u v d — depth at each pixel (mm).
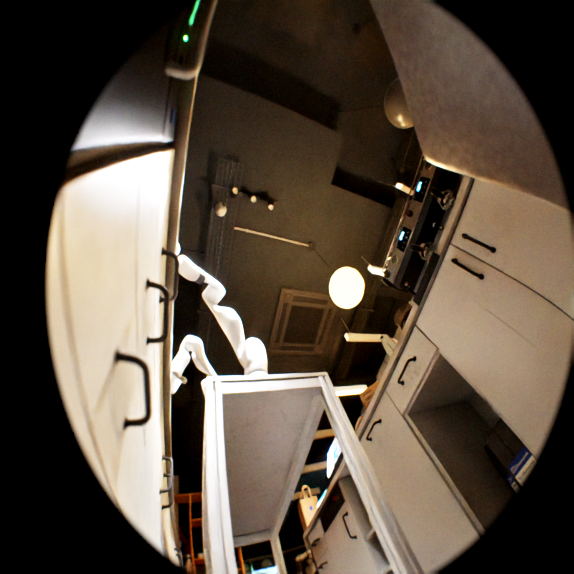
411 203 1434
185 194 2316
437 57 360
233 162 2295
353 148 3077
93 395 196
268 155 2457
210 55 2151
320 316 3535
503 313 751
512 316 722
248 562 5639
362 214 3138
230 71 2277
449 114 422
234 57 2235
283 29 2271
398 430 1113
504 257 763
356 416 5646
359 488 546
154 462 589
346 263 3358
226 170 2310
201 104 2058
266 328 3310
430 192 1317
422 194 1354
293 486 962
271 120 2331
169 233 584
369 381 4684
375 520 486
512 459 735
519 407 663
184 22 320
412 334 1107
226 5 1990
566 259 574
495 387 746
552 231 619
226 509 409
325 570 1485
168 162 460
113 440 253
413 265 1466
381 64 2752
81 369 170
